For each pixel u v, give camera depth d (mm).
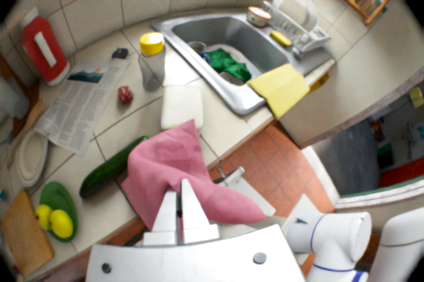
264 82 418
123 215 243
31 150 204
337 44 632
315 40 479
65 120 265
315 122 1178
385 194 730
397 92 388
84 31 296
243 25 577
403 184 538
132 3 334
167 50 396
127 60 346
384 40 301
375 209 808
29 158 196
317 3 531
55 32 201
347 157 1703
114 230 228
